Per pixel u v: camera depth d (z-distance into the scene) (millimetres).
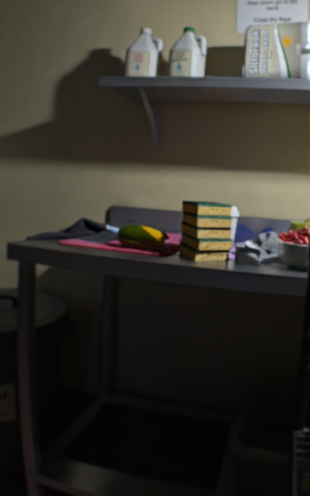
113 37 1522
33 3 1595
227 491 960
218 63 1447
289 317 1385
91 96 1532
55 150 1555
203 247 891
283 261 881
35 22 1589
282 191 1399
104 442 1129
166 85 1185
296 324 1381
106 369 1425
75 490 905
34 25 1590
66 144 1547
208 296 1436
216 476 1021
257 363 1401
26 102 1585
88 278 1519
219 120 1442
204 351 1435
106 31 1528
